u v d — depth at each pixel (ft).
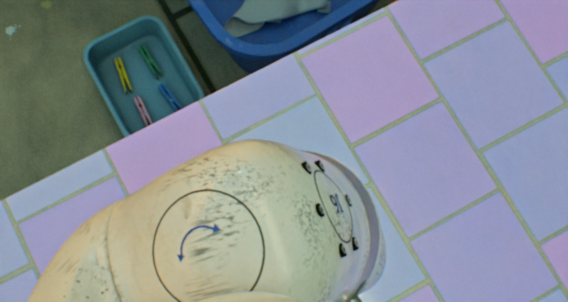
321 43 2.552
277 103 2.495
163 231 1.057
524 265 2.356
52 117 5.443
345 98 2.500
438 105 2.495
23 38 5.607
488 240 2.377
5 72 5.535
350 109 2.490
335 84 2.513
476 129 2.473
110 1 5.687
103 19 5.648
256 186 1.037
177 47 5.588
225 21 5.625
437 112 2.488
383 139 2.463
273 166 1.061
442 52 2.545
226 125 2.475
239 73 5.539
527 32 2.565
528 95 2.505
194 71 5.538
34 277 2.342
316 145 2.457
